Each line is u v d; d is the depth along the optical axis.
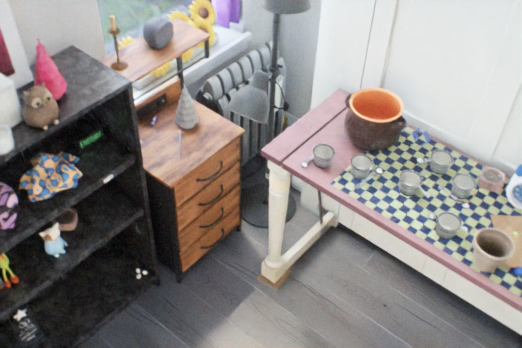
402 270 2.801
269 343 2.525
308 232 2.816
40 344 2.398
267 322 2.591
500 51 1.927
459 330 2.602
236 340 2.528
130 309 2.606
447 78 2.113
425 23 2.053
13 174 2.066
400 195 2.065
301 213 3.008
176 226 2.456
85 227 2.266
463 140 2.207
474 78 2.046
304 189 2.949
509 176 2.148
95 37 2.192
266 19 2.963
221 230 2.758
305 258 2.824
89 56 2.015
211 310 2.619
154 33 2.167
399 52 2.182
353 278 2.760
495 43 1.932
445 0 1.962
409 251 2.706
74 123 2.219
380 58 2.241
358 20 2.212
